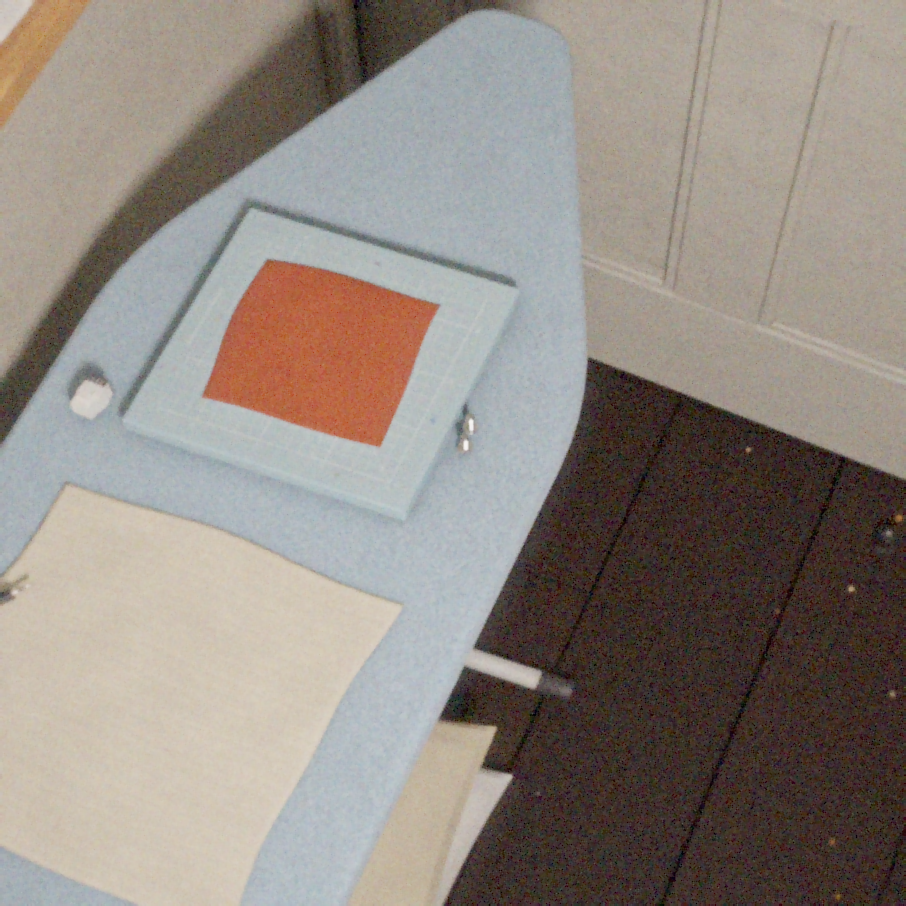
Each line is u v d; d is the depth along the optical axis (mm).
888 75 1768
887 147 1861
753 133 1917
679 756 2252
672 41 1865
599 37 1910
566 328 1510
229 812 1334
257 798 1337
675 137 2002
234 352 1483
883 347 2180
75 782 1345
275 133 1968
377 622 1397
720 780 2238
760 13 1754
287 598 1407
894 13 1675
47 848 1323
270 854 1321
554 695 2269
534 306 1520
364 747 1355
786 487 2411
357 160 1587
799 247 2078
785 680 2294
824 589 2347
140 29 1578
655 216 2151
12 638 1396
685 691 2289
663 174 2071
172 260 1544
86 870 1316
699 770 2244
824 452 2433
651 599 2344
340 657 1385
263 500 1445
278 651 1388
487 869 2194
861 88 1801
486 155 1587
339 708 1368
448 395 1463
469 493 1445
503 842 2208
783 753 2252
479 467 1455
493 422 1473
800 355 2252
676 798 2229
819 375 2273
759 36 1783
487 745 2119
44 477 1456
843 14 1705
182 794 1340
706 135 1955
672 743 2259
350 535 1431
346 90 2054
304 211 1564
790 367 2287
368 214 1562
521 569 2365
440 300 1502
